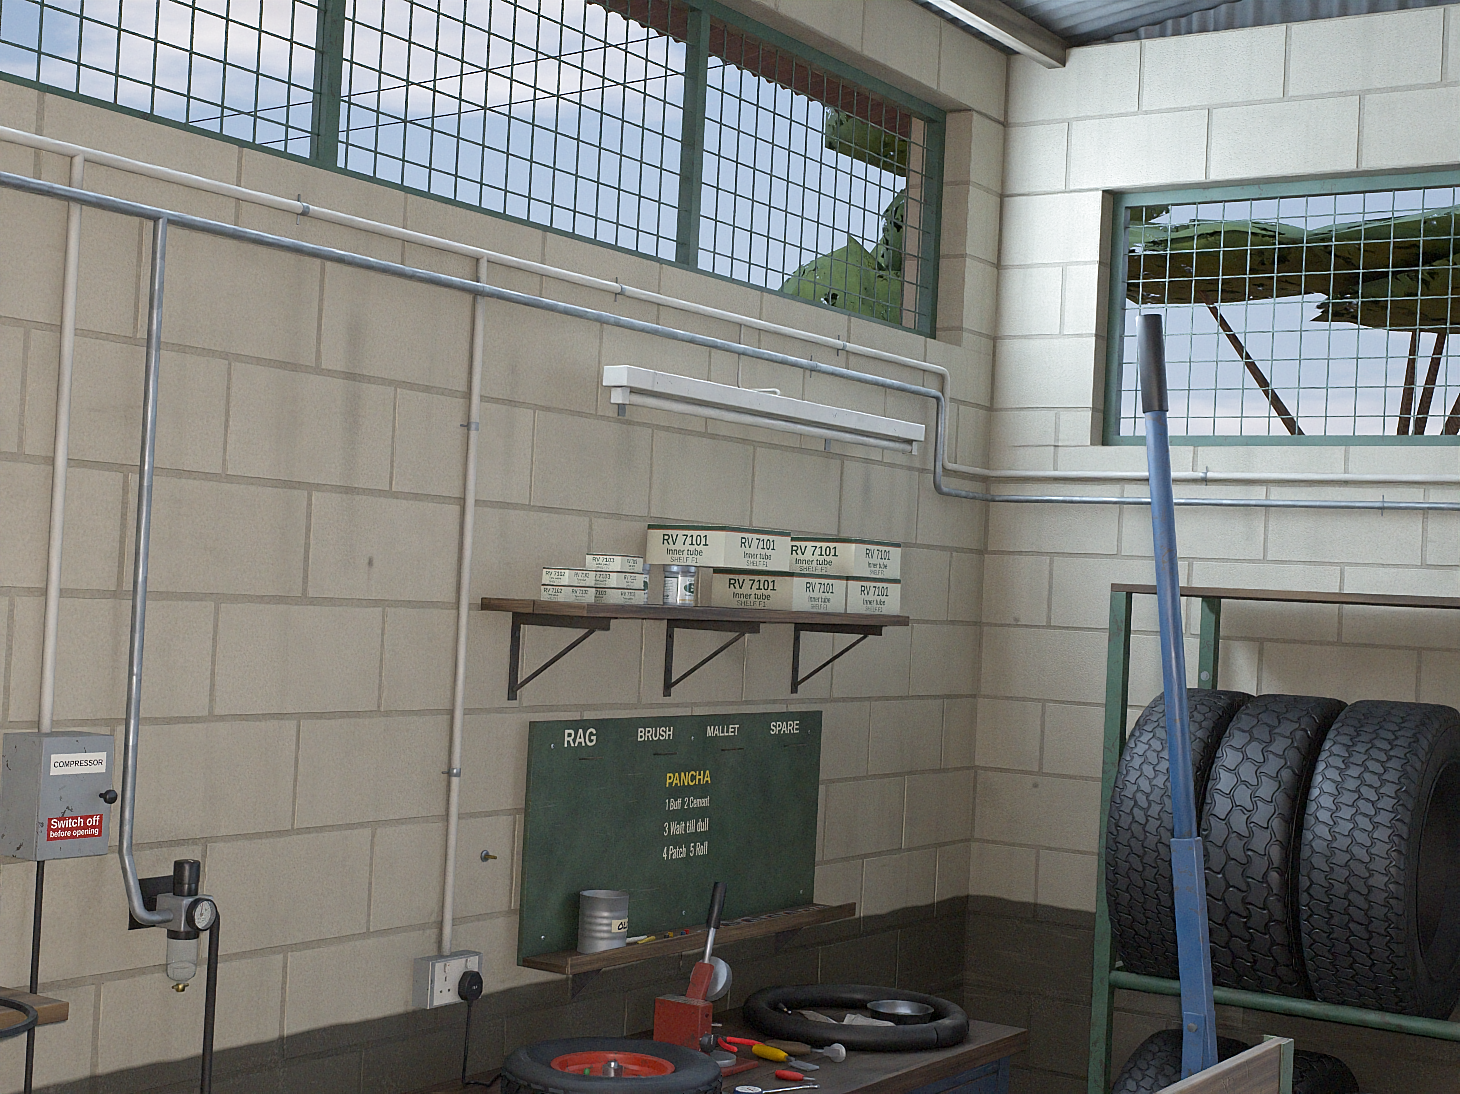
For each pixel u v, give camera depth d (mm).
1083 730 5540
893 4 5209
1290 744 4550
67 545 3137
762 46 4923
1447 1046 4980
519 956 4026
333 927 3638
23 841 3012
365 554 3677
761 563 4324
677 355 4464
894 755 5330
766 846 4753
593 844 4202
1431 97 5105
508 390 3995
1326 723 4653
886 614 4777
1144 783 4649
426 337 3794
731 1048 4265
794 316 4859
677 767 4444
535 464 4070
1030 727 5627
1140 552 5474
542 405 4085
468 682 3920
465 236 3877
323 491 3590
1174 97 5479
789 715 4821
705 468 4566
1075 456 5590
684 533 4288
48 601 3092
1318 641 5201
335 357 3601
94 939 3201
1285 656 5243
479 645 3944
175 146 3289
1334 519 5191
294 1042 3566
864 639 4801
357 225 3607
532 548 4071
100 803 3087
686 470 4505
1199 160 5432
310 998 3595
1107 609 5518
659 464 4420
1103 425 5634
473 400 3883
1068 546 5589
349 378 3635
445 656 3864
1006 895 5643
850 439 4813
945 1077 4311
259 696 3474
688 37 4632
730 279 4770
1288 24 5319
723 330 4611
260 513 3465
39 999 2802
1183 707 3101
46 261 3089
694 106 4643
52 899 3133
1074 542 5580
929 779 5493
